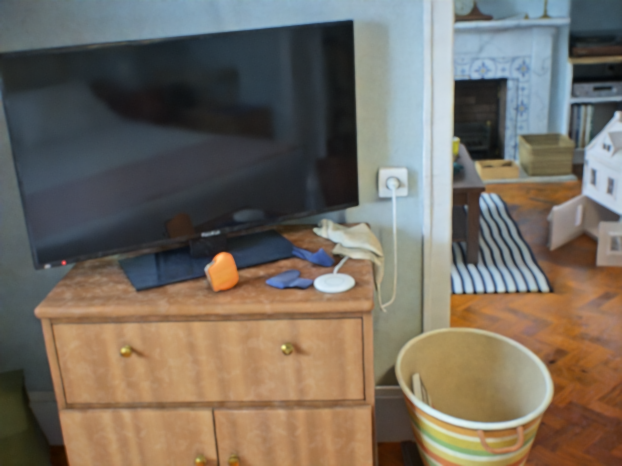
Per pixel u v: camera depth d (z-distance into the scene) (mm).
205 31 2191
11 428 2245
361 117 2254
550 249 4124
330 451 1977
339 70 2077
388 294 2451
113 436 1998
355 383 1925
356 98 2128
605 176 4044
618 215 4356
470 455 1981
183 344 1912
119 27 2200
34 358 2607
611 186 3990
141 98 1878
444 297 2426
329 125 2114
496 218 4612
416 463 2331
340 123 2127
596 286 3689
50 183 1849
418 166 2297
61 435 2691
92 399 1984
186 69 1903
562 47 5379
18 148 1794
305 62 2029
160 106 1903
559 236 4149
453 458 2018
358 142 2281
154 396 1971
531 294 3643
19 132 1784
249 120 2012
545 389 2079
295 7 2154
